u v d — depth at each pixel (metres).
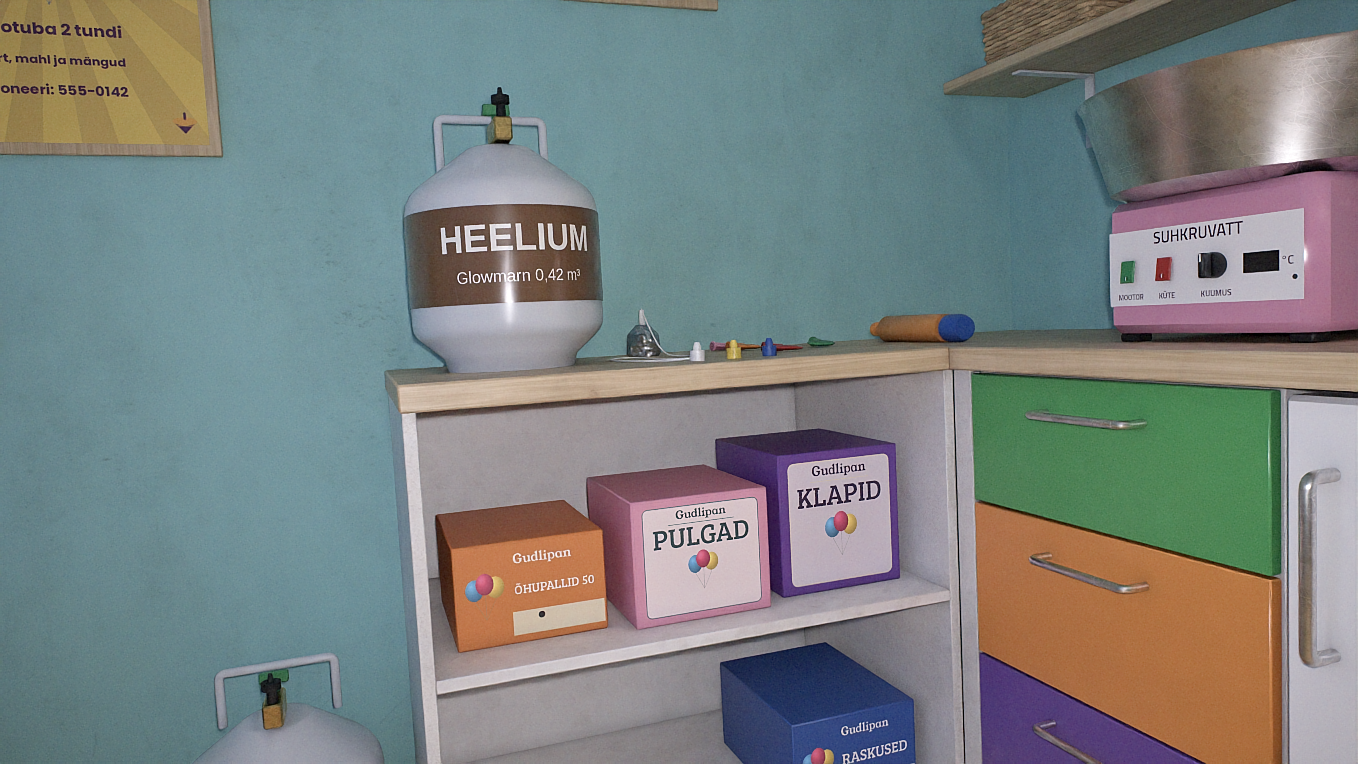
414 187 1.614
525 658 1.223
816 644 1.764
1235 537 0.967
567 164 1.706
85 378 1.456
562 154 1.702
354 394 1.597
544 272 1.292
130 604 1.494
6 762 1.445
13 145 1.396
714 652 1.852
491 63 1.649
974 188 2.022
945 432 1.407
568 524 1.361
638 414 1.770
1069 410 1.180
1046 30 1.655
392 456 1.624
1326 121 0.960
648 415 1.778
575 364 1.438
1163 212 1.152
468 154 1.345
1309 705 0.903
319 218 1.563
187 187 1.492
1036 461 1.245
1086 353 1.120
